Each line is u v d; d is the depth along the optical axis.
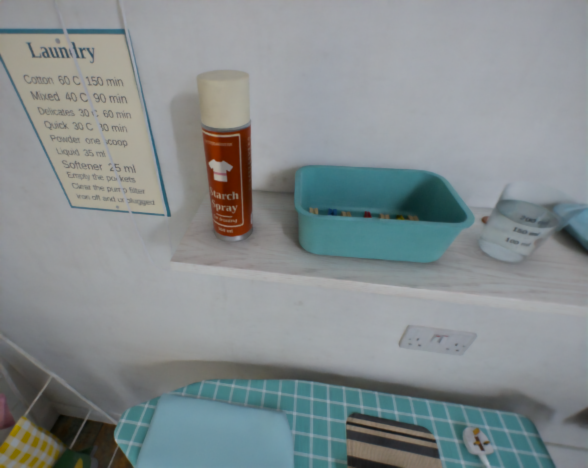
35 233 0.709
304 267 0.383
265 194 0.522
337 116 0.435
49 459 0.943
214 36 0.397
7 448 0.807
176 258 0.399
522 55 0.357
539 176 0.441
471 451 0.668
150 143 0.485
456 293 0.349
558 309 0.339
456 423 0.728
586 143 0.405
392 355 0.785
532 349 0.682
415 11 0.348
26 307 0.941
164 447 0.687
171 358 1.000
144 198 0.583
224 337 0.863
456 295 0.350
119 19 0.402
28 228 0.702
